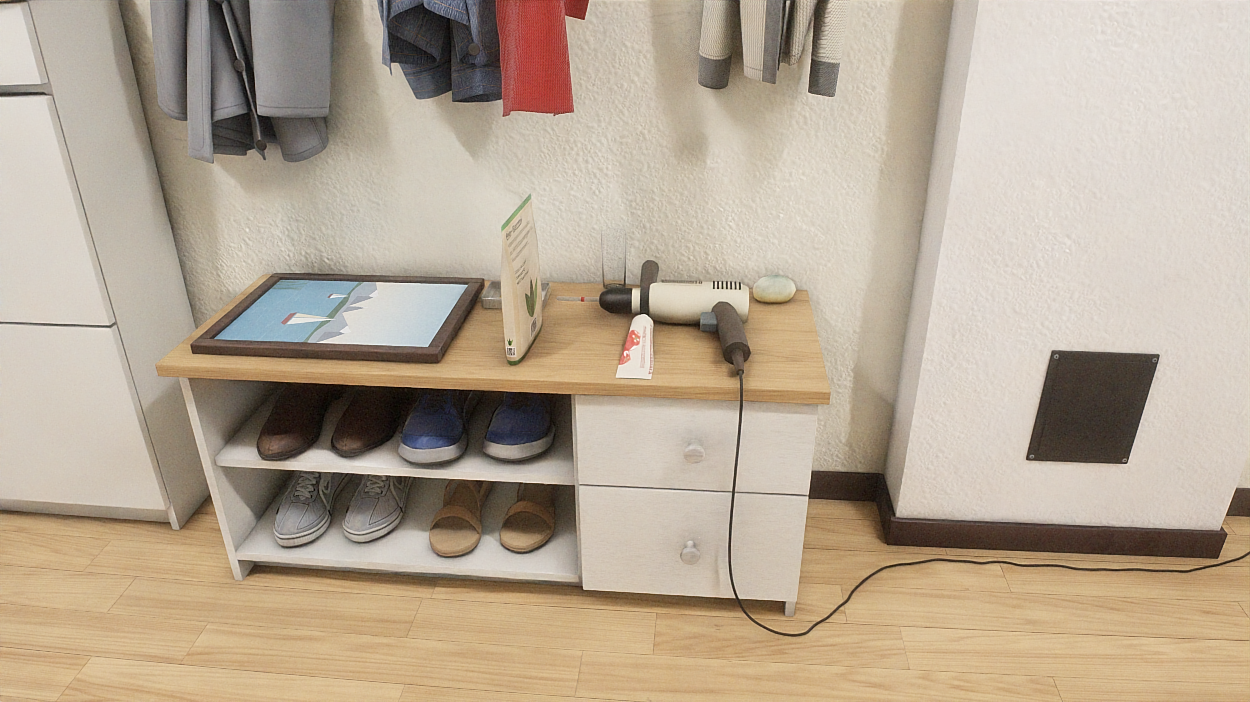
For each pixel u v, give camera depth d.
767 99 1.446
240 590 1.546
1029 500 1.590
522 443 1.422
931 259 1.445
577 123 1.492
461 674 1.377
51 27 1.299
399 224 1.606
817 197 1.513
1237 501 1.705
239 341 1.360
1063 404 1.485
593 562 1.445
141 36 1.487
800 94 1.437
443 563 1.514
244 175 1.588
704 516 1.382
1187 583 1.544
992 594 1.529
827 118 1.451
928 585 1.552
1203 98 1.248
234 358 1.348
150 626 1.464
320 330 1.406
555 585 1.560
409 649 1.424
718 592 1.451
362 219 1.608
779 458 1.321
